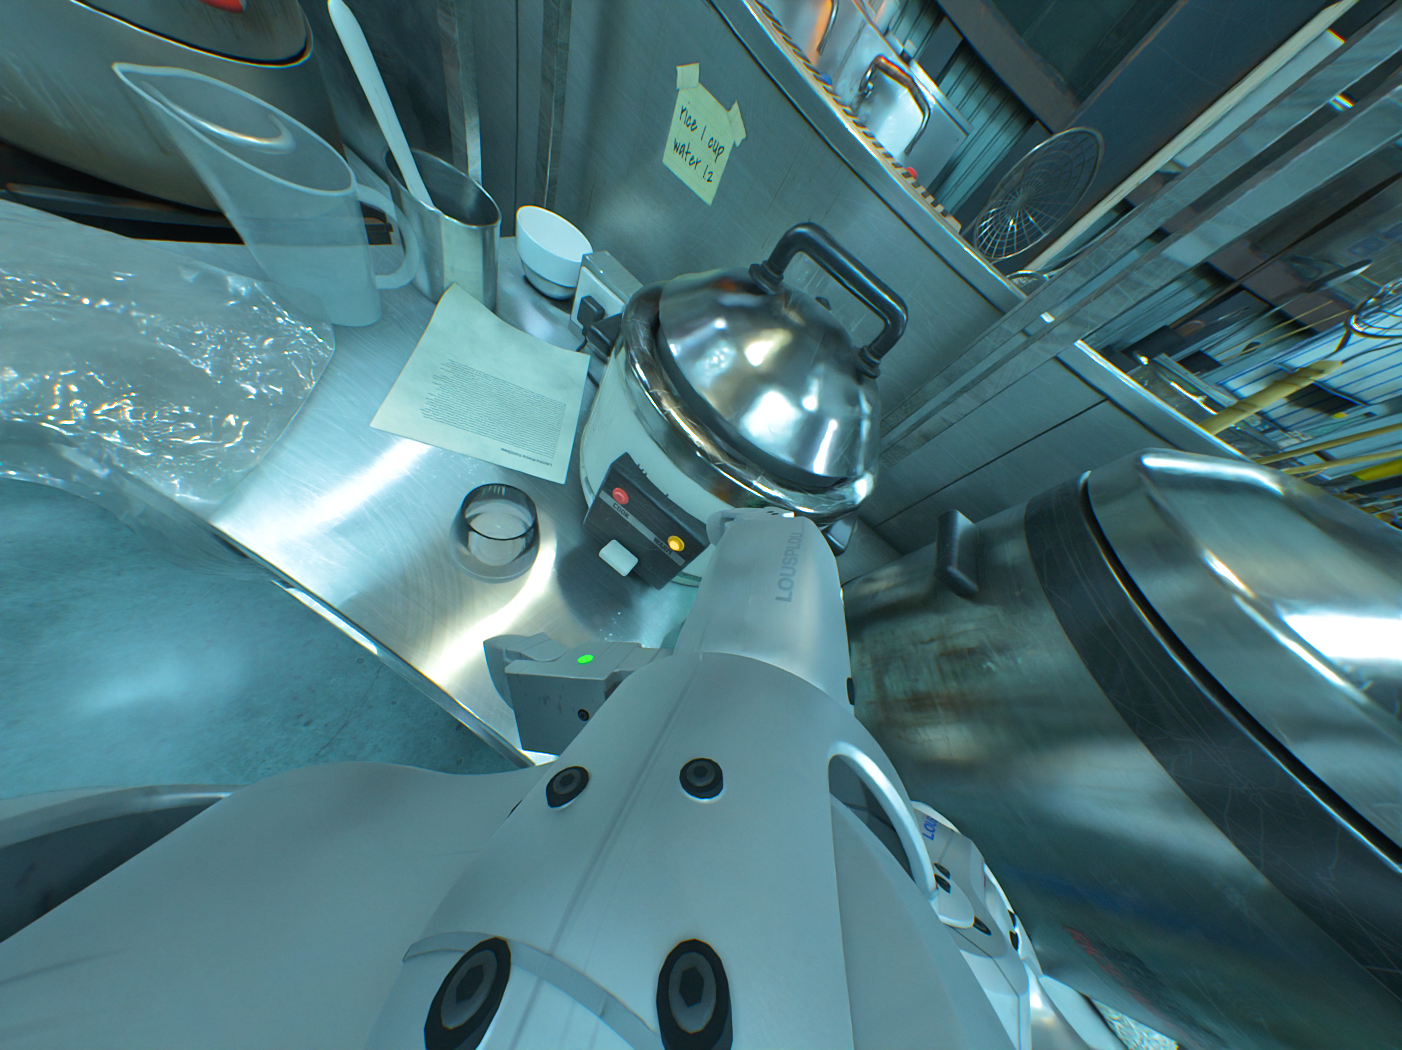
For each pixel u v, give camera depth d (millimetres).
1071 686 284
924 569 435
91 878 63
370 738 905
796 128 528
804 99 510
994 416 603
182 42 505
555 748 108
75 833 60
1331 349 783
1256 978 257
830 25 2048
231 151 552
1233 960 259
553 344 632
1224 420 628
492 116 710
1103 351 2509
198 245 450
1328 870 224
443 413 479
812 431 317
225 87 526
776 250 324
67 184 568
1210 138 654
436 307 557
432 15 678
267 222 636
